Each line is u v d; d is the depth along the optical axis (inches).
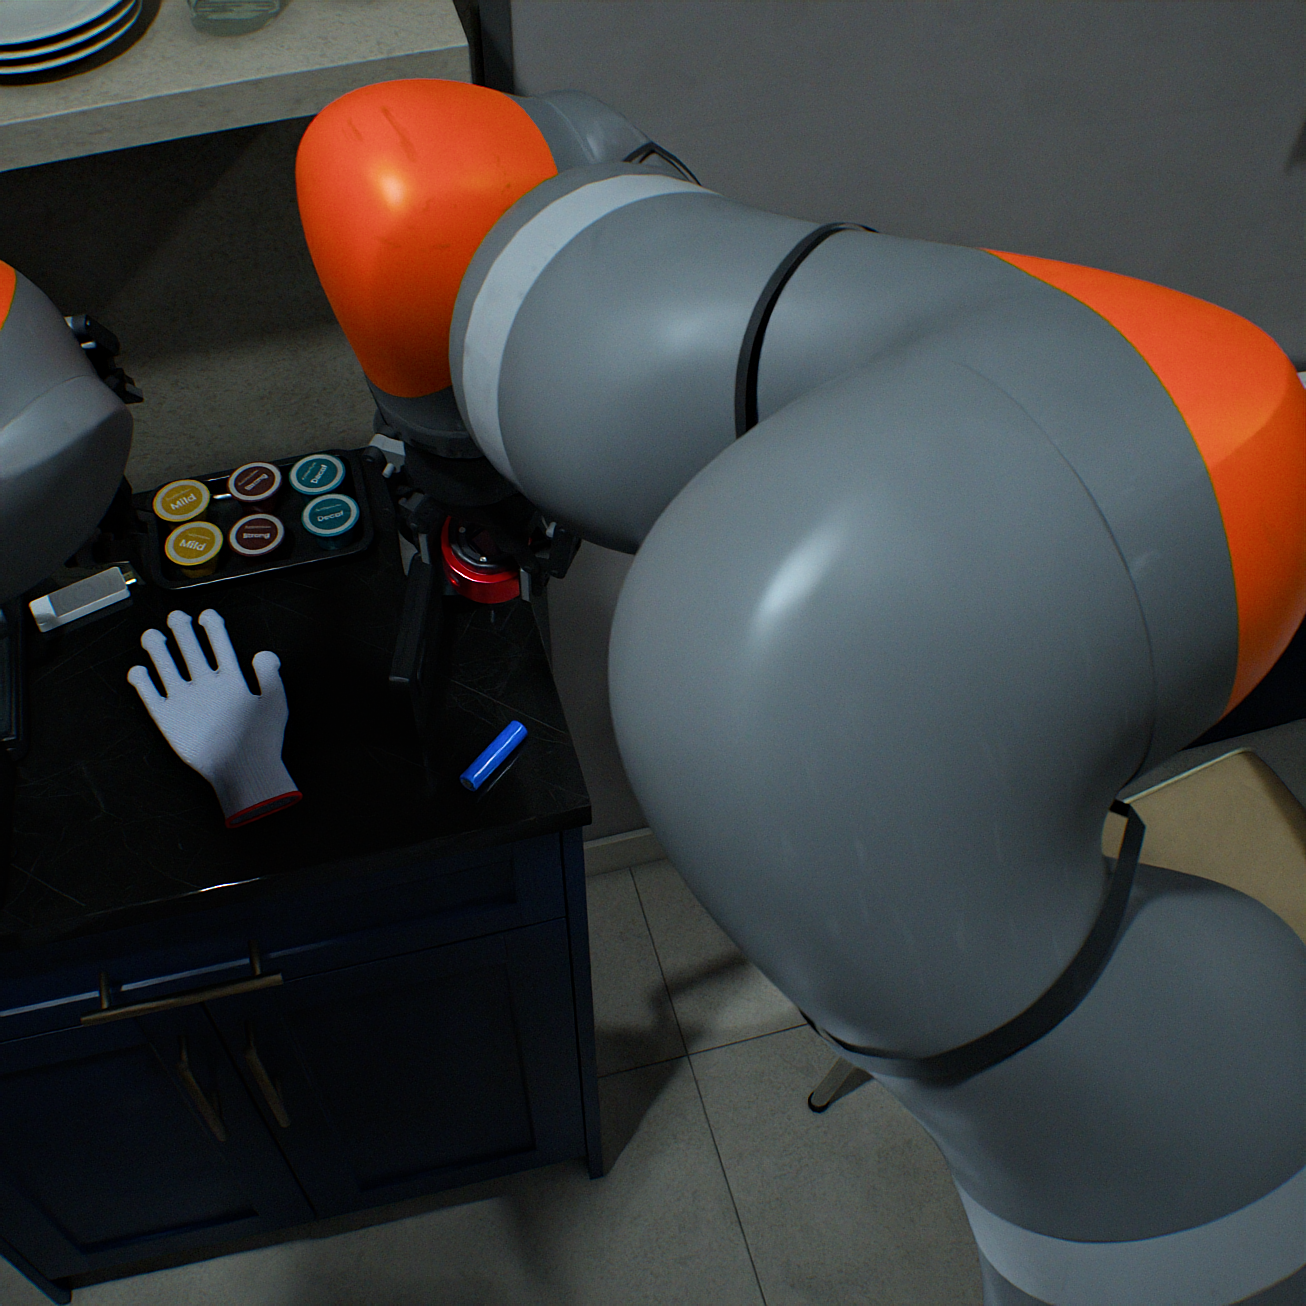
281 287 52.43
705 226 20.22
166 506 54.60
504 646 52.47
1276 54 55.83
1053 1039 15.71
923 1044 15.81
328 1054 58.65
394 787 48.95
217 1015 53.58
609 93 50.08
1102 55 53.94
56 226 48.06
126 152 46.81
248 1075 57.72
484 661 52.07
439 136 25.92
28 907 46.04
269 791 47.29
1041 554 14.29
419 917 52.54
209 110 38.13
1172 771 92.11
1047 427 14.71
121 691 51.16
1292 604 15.95
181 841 47.60
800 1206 75.82
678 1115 78.80
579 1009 60.68
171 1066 55.62
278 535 53.75
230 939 50.46
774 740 14.33
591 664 73.36
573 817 48.90
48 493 23.17
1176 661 14.96
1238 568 15.05
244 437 57.07
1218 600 15.00
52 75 38.04
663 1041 81.36
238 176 48.64
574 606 69.79
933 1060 15.85
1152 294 16.92
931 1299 72.88
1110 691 14.69
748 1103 79.23
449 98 26.70
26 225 47.70
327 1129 63.33
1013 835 14.88
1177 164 58.91
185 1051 53.61
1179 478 14.73
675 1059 80.73
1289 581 15.68
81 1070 54.69
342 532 53.87
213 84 37.64
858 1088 79.75
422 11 39.76
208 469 57.76
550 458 20.78
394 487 37.58
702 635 14.61
